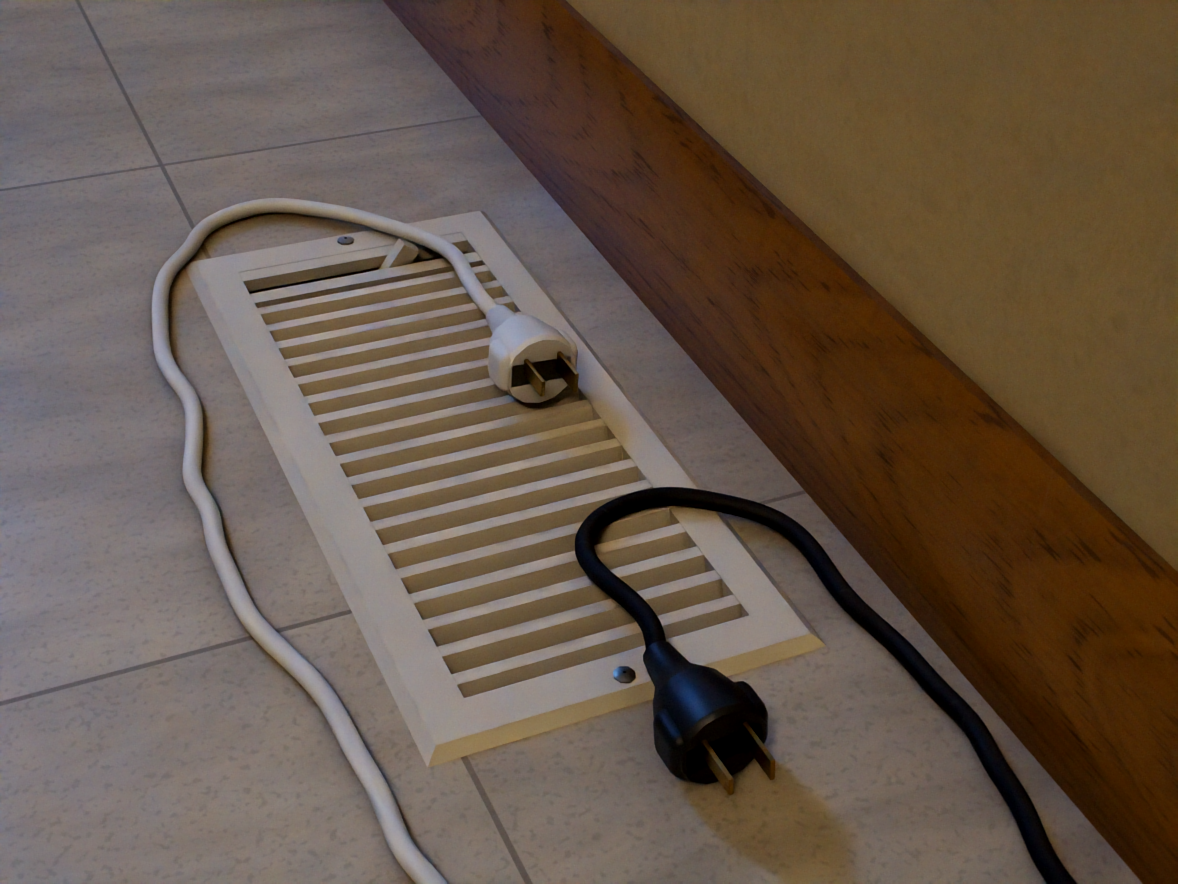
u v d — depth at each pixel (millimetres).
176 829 437
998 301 459
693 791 457
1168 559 417
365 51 830
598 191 672
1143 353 409
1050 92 419
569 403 594
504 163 743
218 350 614
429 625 499
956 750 474
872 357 509
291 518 540
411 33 850
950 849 445
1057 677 454
